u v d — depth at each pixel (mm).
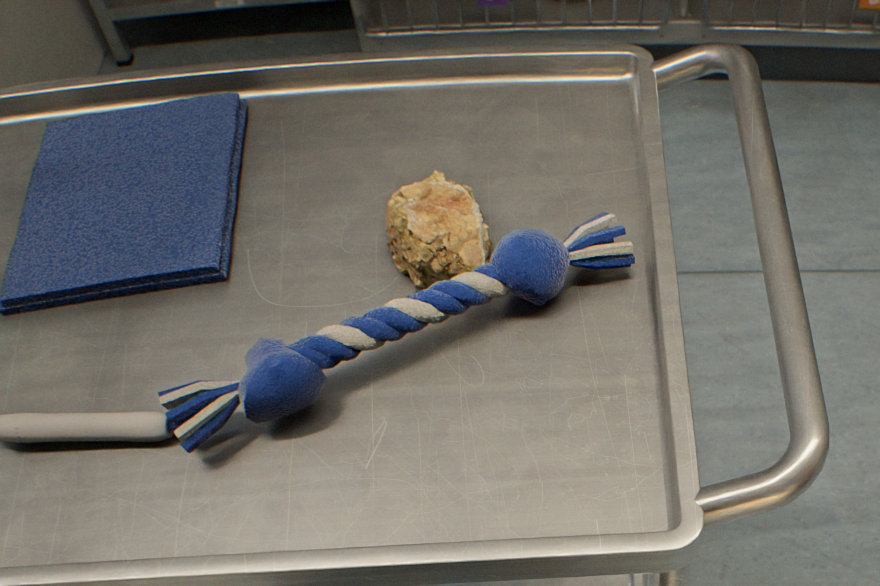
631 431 556
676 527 529
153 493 514
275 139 642
